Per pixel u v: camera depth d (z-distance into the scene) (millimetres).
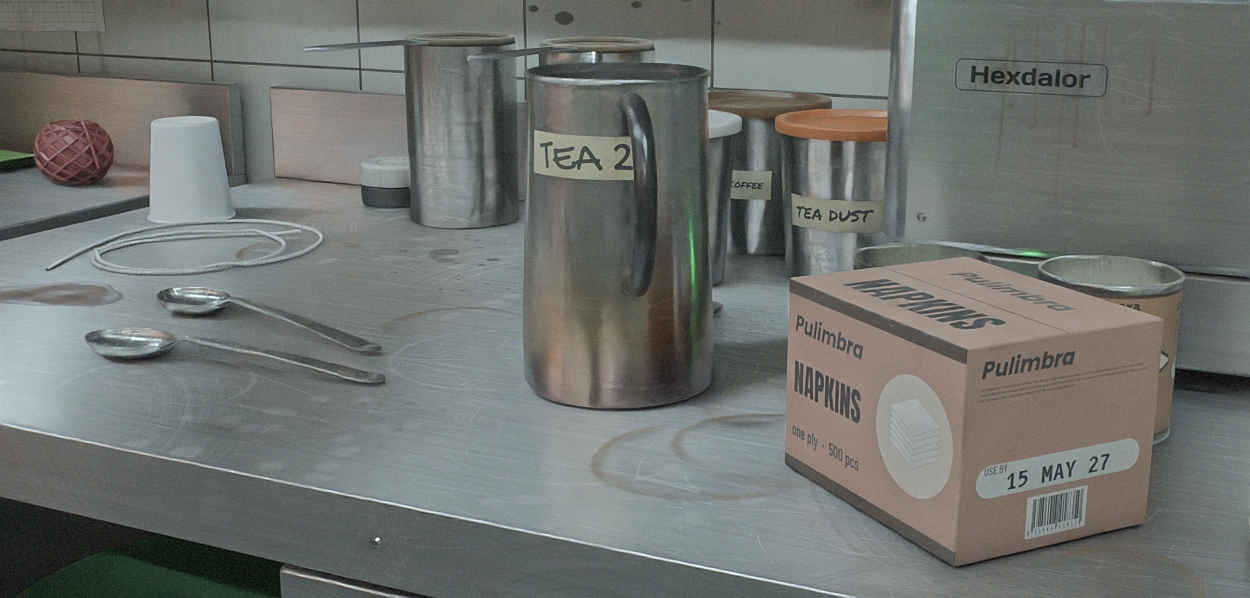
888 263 866
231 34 1616
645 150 762
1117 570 640
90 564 1265
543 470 755
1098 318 662
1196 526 687
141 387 887
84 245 1269
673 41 1389
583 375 842
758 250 1228
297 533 742
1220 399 868
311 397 869
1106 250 873
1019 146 882
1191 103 834
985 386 624
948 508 639
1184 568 642
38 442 811
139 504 787
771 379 904
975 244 907
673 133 819
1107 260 835
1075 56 856
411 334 1000
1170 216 853
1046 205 882
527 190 854
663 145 817
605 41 1326
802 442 742
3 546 1302
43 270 1179
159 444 791
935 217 914
